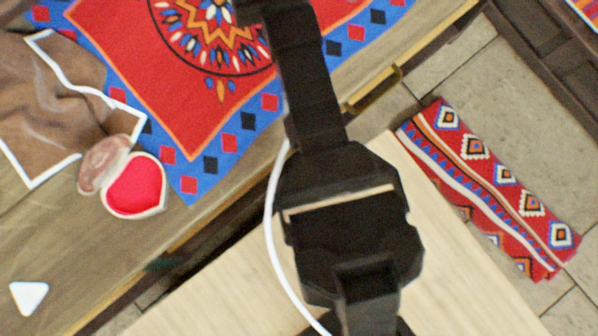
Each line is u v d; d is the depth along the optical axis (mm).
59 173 959
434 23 996
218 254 1805
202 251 1805
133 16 985
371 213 590
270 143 971
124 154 931
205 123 971
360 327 598
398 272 554
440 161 1751
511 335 952
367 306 569
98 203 956
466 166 1762
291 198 600
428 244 963
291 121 628
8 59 957
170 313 944
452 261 961
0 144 957
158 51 981
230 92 977
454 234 965
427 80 1869
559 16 1483
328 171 604
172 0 989
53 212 953
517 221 1728
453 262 961
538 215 1754
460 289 957
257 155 969
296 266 567
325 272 559
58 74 930
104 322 1666
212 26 987
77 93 969
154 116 970
